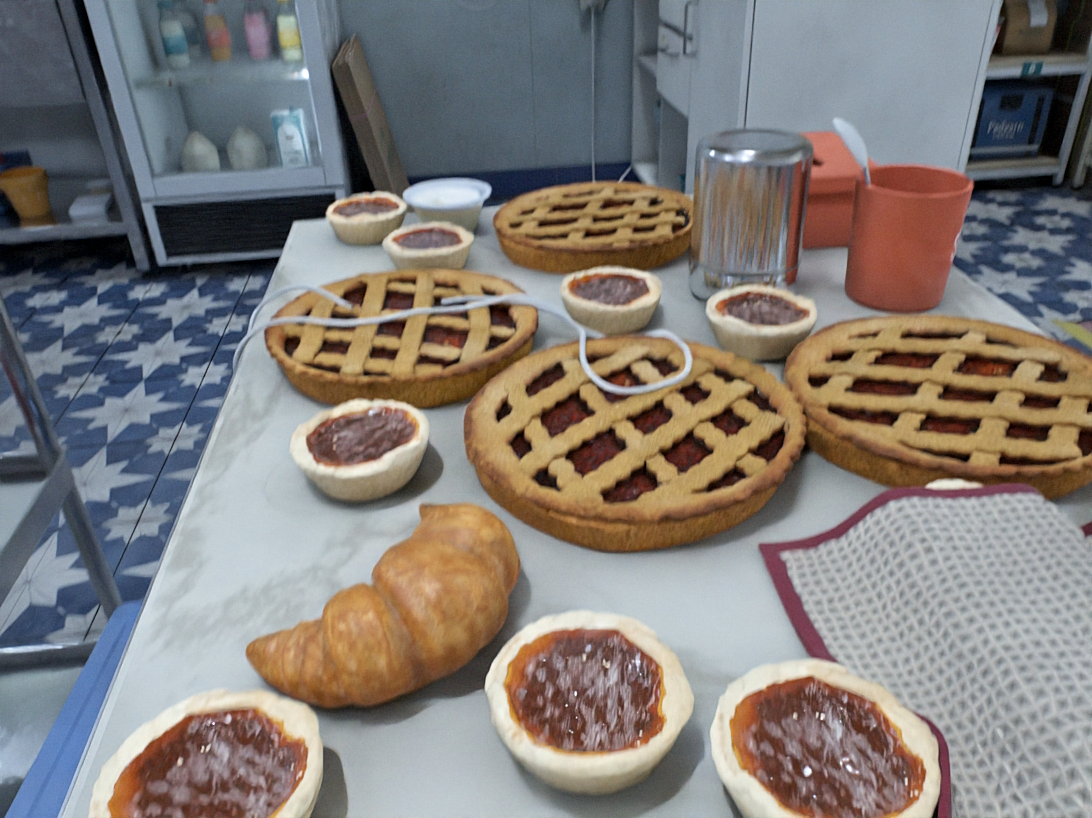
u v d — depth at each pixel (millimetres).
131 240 2697
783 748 312
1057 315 2332
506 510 475
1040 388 525
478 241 844
